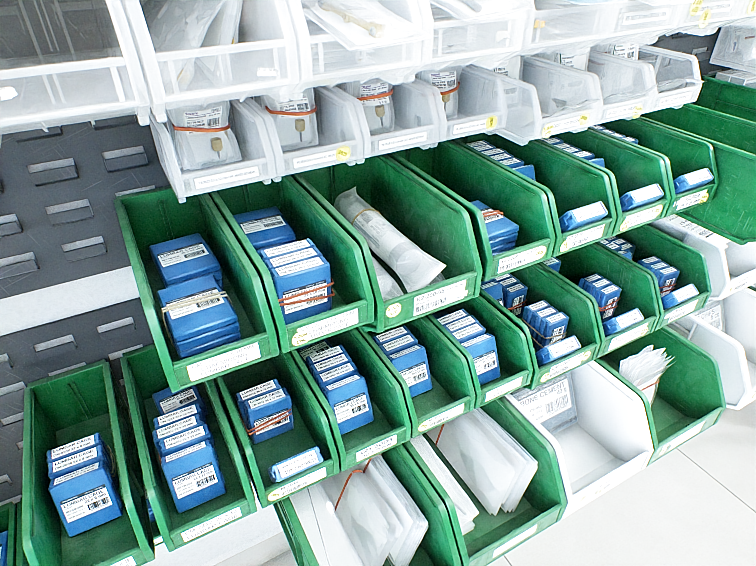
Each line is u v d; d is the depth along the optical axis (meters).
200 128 0.564
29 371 0.684
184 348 0.498
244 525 1.085
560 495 0.840
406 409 0.684
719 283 0.973
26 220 0.592
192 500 0.628
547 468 0.849
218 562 1.097
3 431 0.710
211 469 0.632
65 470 0.605
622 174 0.760
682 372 1.061
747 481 1.328
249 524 1.092
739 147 0.841
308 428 0.727
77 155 0.583
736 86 0.990
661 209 0.716
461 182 0.758
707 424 1.015
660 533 1.220
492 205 0.709
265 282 0.488
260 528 1.118
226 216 0.579
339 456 0.679
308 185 0.642
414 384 0.767
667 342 1.073
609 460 1.001
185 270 0.574
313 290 0.551
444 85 0.689
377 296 0.542
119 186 0.621
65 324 0.676
